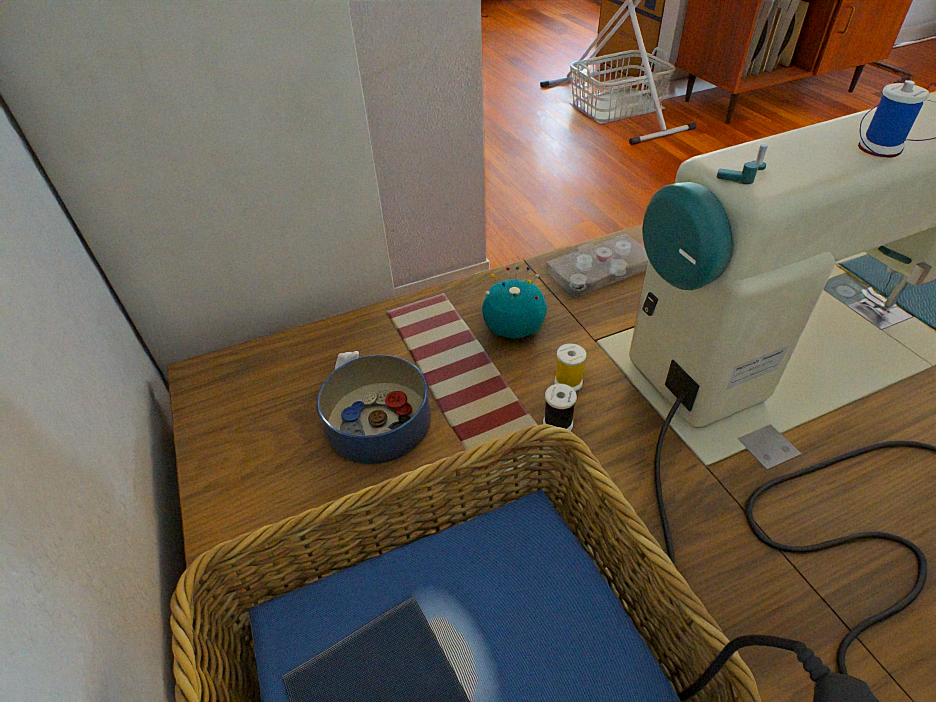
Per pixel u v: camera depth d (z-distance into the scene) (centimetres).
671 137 265.0
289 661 36.3
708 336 49.3
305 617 38.4
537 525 42.3
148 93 52.6
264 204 63.3
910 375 60.3
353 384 60.7
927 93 42.4
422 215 168.3
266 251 66.9
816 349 63.4
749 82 261.1
